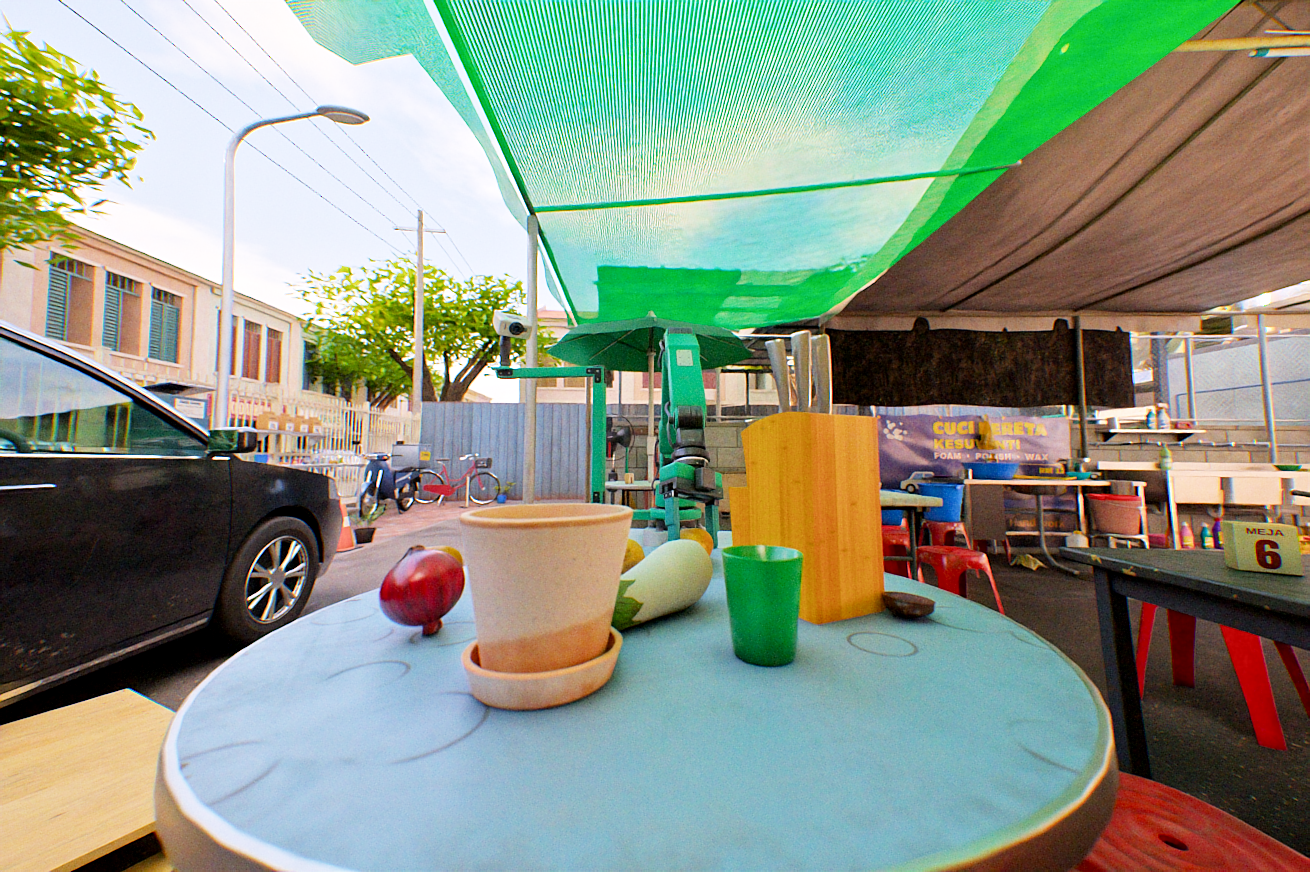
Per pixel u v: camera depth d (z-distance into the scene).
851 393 5.064
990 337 5.208
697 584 0.559
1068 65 1.813
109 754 1.490
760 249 2.920
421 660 0.454
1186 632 2.206
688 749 0.312
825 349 0.648
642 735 0.327
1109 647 1.021
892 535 3.176
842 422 0.578
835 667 0.431
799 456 0.564
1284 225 3.770
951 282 4.431
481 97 1.585
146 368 5.155
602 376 1.414
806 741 0.322
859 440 0.591
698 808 0.263
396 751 0.319
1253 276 4.510
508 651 0.364
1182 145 3.102
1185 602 0.894
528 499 2.238
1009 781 0.293
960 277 4.340
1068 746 0.331
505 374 1.460
